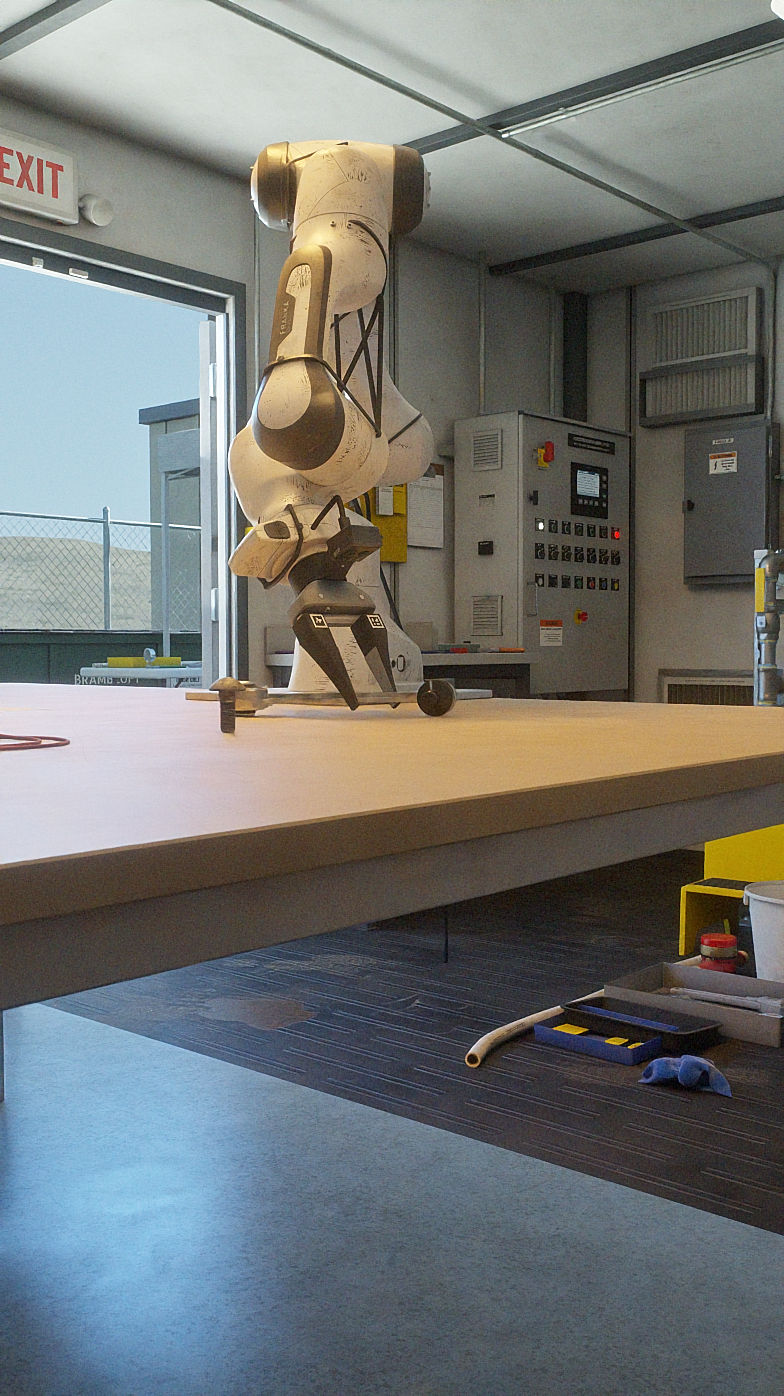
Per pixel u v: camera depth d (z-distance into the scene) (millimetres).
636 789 768
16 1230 1537
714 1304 1361
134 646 8619
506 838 689
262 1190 1648
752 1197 2164
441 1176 1690
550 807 701
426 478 5035
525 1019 3077
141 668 6195
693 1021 3054
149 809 601
